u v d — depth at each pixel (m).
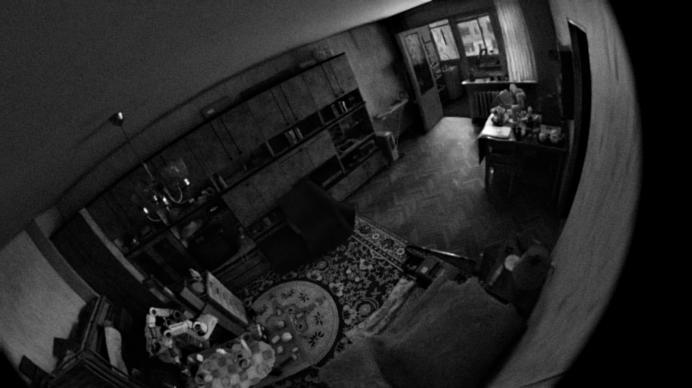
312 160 3.154
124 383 0.689
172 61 0.941
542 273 0.465
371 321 1.523
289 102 2.882
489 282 0.854
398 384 0.618
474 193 2.158
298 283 2.416
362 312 1.698
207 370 1.161
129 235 2.542
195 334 1.281
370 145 3.615
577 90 0.562
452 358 0.527
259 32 1.308
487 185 2.008
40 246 1.381
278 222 3.082
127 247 2.251
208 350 1.383
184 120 2.744
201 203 2.640
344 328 1.616
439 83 4.667
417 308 1.156
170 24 0.577
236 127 2.649
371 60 3.879
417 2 2.517
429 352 0.641
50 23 0.179
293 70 3.276
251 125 2.722
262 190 2.909
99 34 0.353
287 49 2.856
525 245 0.826
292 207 2.892
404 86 4.364
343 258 2.478
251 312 2.151
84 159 1.428
